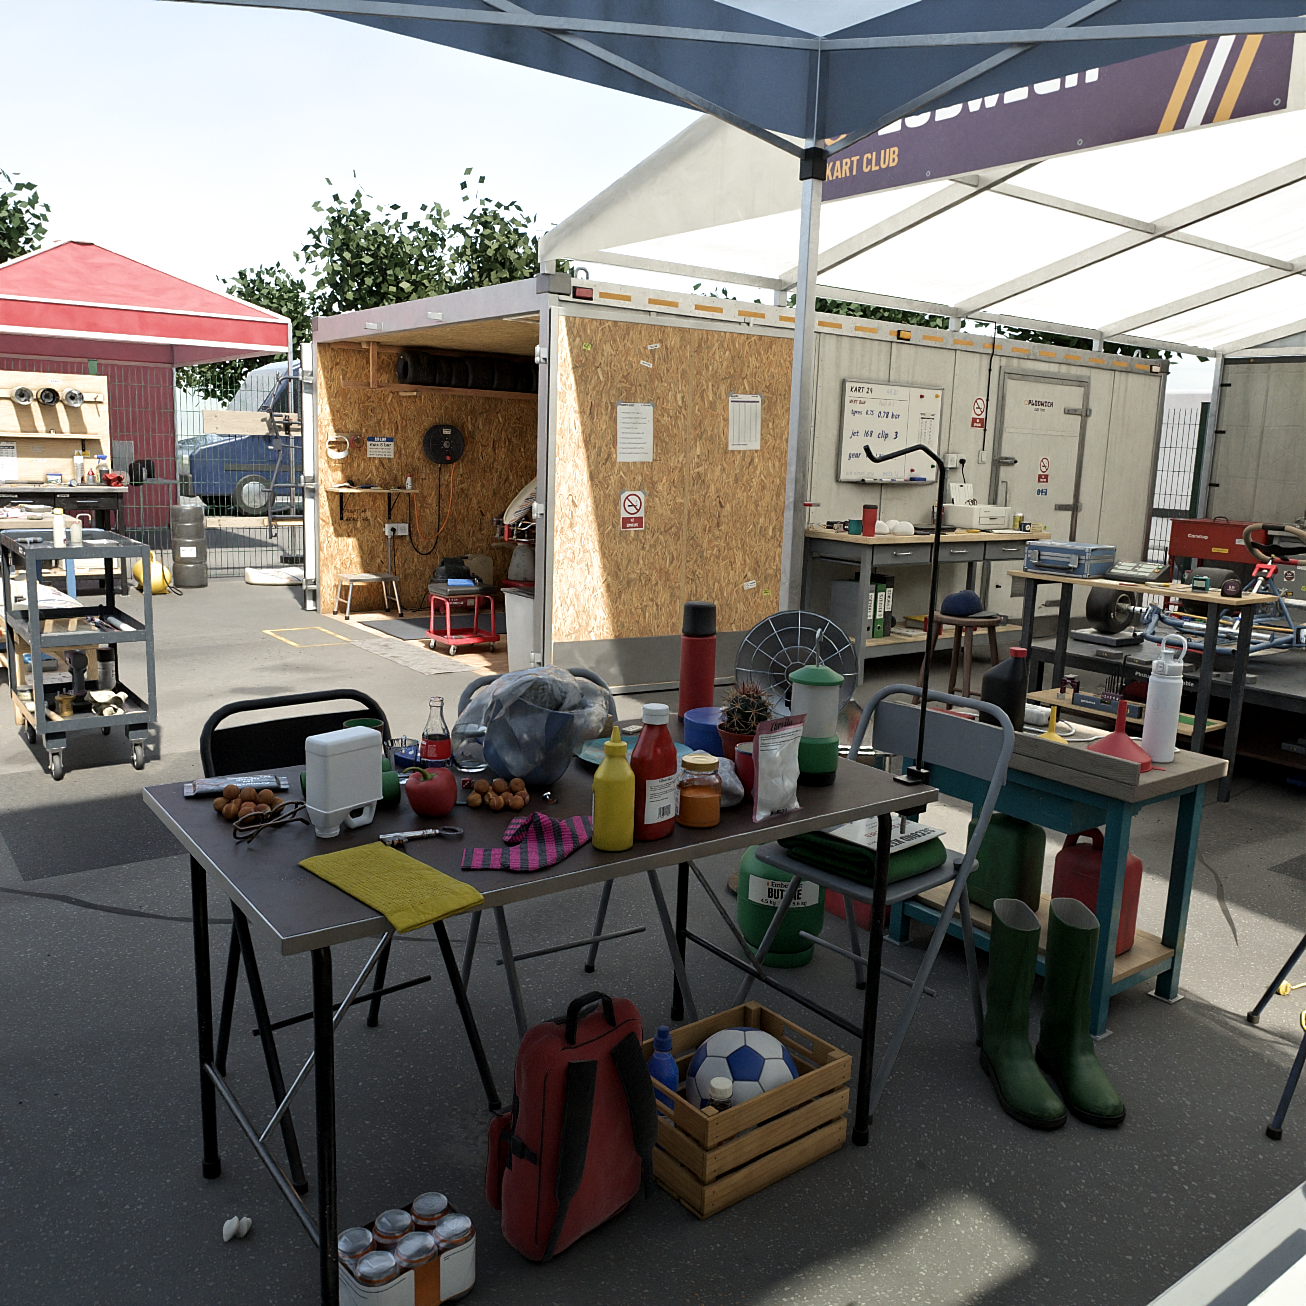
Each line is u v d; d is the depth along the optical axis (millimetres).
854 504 7092
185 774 4371
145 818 3860
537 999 2709
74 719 4196
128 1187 1974
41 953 2841
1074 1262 1874
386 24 2348
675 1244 1888
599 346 5614
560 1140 1775
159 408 14845
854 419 6930
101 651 4603
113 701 4400
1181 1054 2554
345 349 8193
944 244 6174
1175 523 9076
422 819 1787
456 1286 1726
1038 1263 1869
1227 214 6198
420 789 1769
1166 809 4380
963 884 2353
